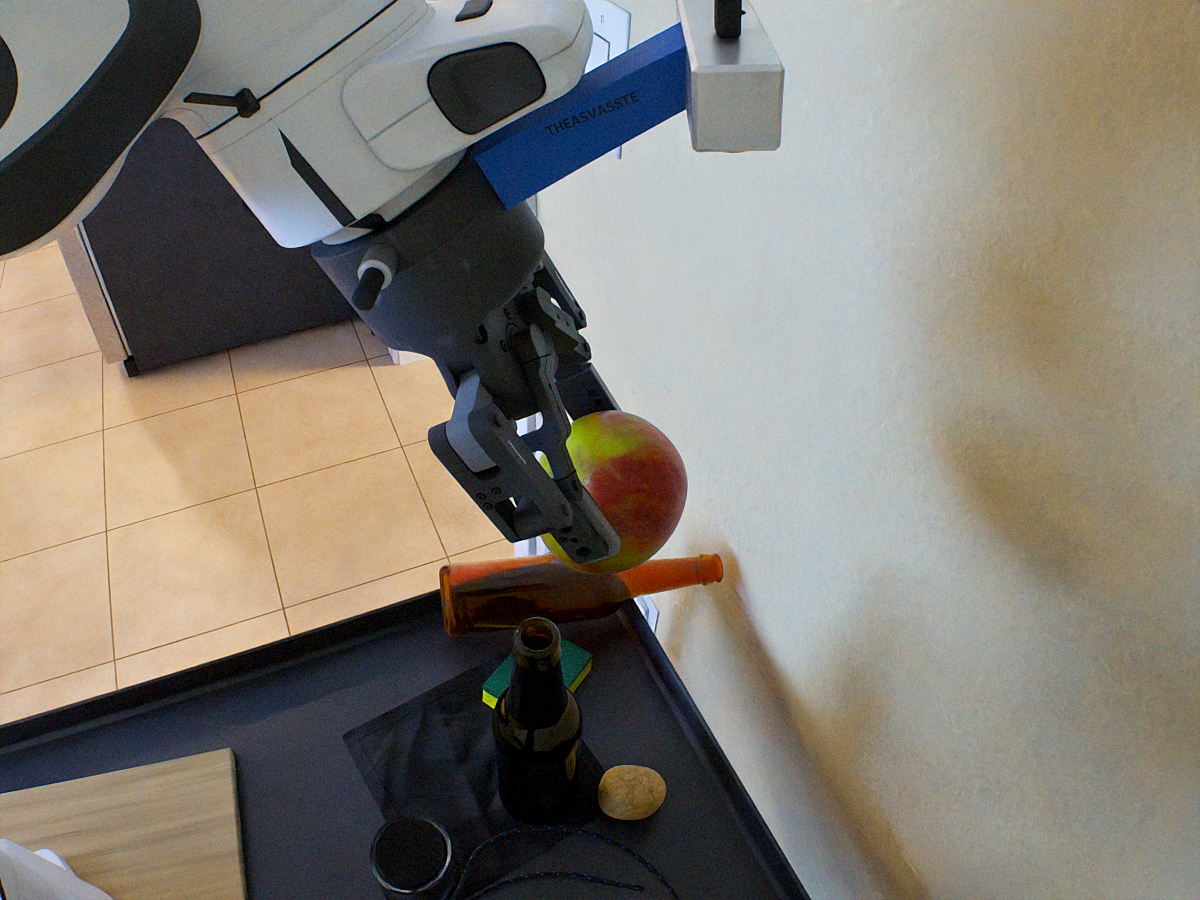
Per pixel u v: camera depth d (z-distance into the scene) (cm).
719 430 67.9
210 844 56.0
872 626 54.6
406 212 25.9
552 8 22.6
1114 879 38.2
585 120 25.2
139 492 192.1
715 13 22.7
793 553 62.0
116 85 18.4
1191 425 29.6
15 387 217.9
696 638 84.2
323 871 56.4
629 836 59.5
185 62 20.0
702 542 76.8
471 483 28.5
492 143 26.4
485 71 22.4
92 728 62.9
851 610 56.6
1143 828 35.9
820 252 49.4
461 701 66.9
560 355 38.1
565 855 58.3
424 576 178.8
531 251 28.6
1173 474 30.9
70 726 62.4
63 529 182.7
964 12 34.1
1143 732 35.0
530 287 34.5
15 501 187.9
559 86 22.6
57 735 62.0
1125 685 35.6
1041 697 41.1
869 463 50.5
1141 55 27.1
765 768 76.7
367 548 183.5
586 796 61.5
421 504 193.4
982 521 42.5
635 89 24.3
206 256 206.2
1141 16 26.6
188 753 62.1
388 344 29.6
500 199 27.4
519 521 30.1
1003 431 39.5
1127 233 30.1
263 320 226.5
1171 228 28.2
